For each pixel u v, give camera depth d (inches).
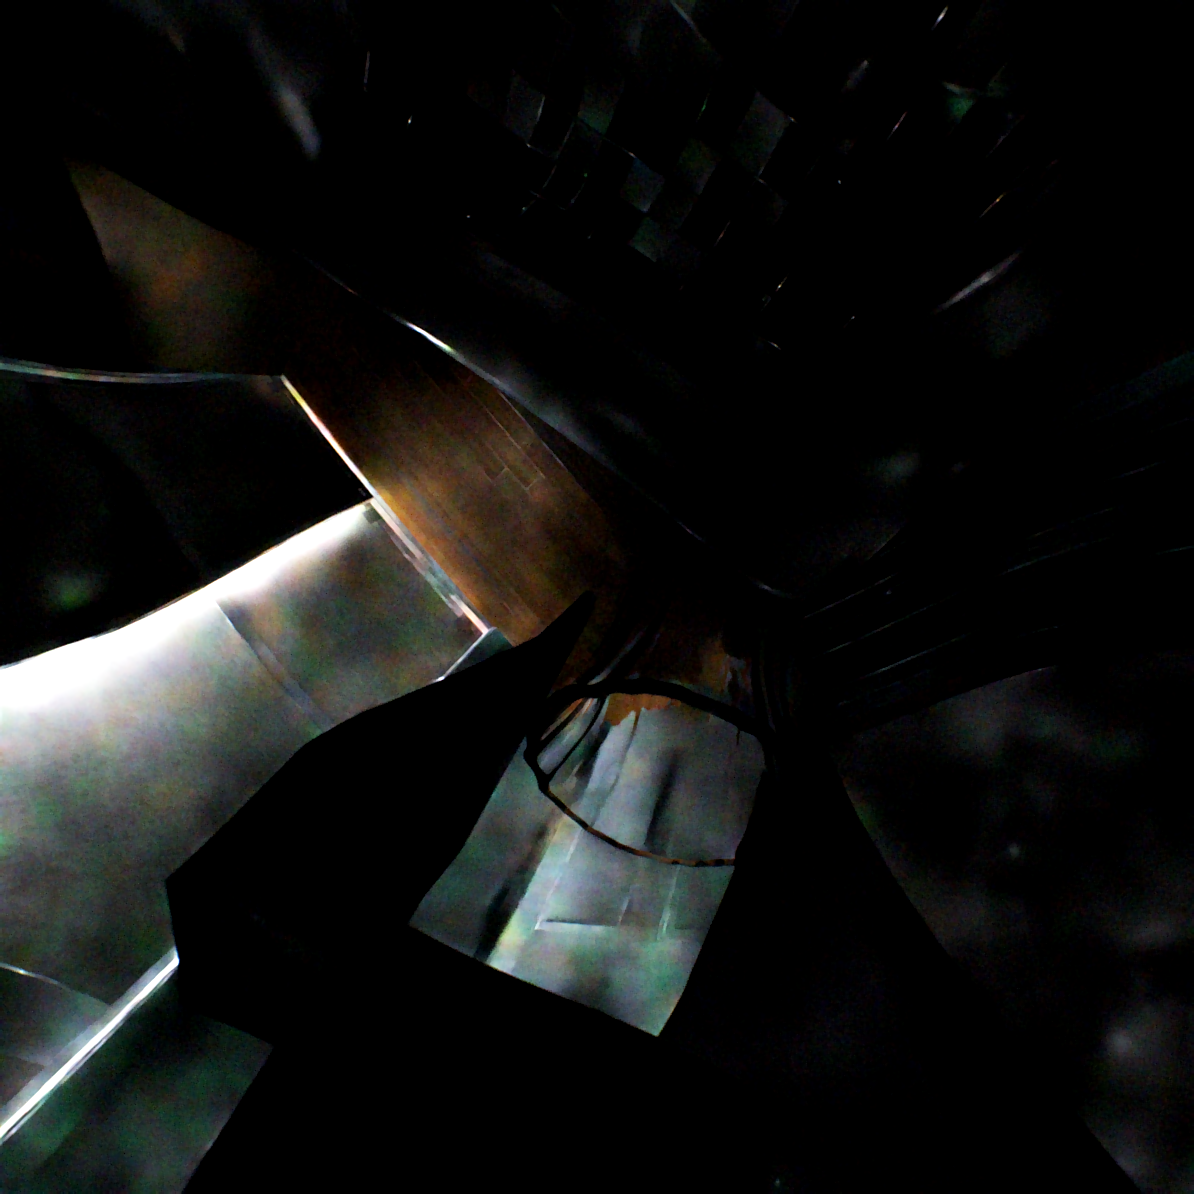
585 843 47.38
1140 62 2.49
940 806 8.05
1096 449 6.47
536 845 52.20
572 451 10.93
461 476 56.09
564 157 3.93
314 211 2.92
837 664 10.69
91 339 41.34
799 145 3.25
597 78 3.53
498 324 2.93
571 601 59.21
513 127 3.95
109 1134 25.13
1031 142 2.80
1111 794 6.59
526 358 2.86
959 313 2.26
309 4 3.02
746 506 2.77
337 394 57.32
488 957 38.99
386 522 65.63
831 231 3.24
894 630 9.52
